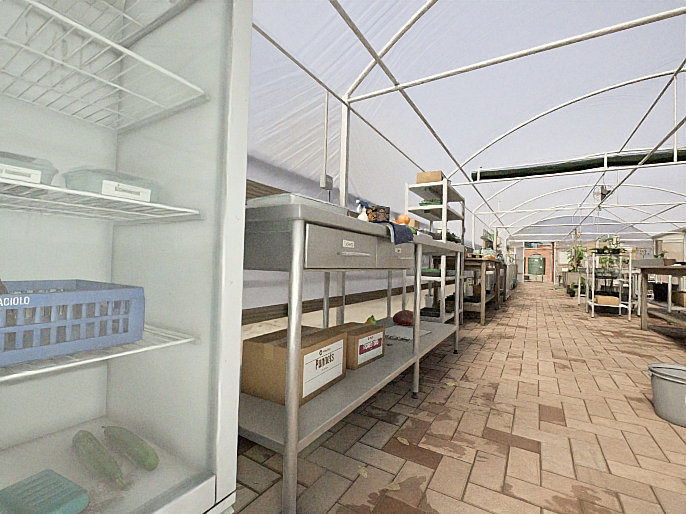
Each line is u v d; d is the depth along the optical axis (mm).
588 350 2887
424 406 1664
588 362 2516
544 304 6455
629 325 4262
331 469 1133
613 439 1379
